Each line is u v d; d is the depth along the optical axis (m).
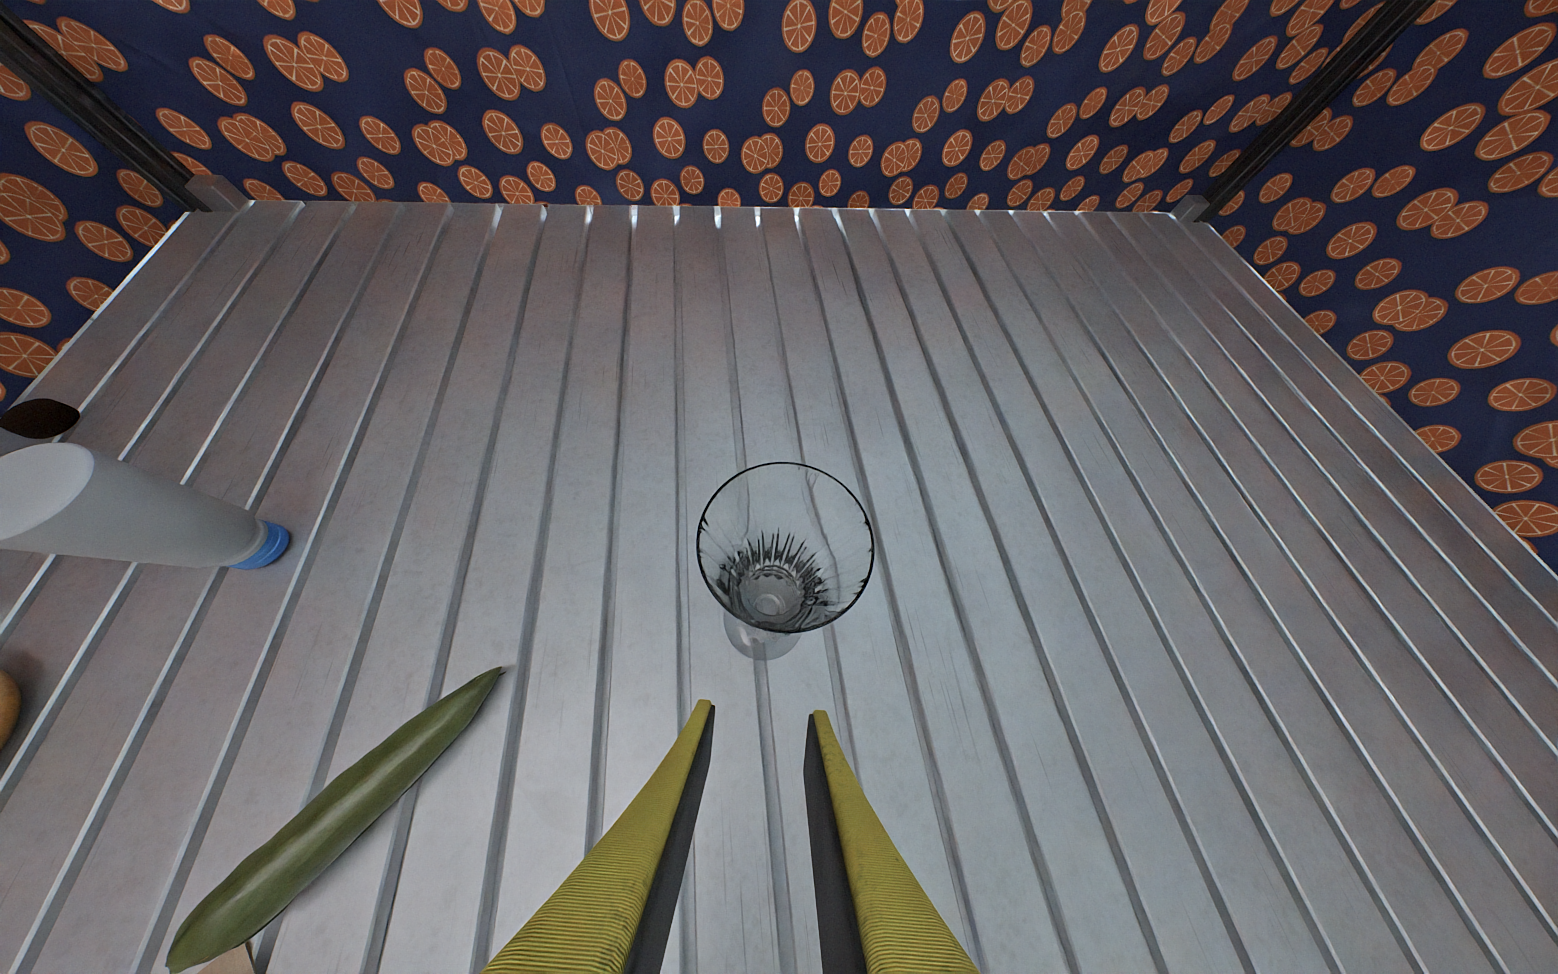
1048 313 0.494
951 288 0.501
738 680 0.283
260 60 0.373
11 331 0.335
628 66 0.407
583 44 0.389
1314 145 0.509
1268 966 0.238
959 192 0.562
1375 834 0.272
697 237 0.506
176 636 0.268
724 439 0.373
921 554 0.337
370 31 0.366
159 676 0.257
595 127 0.448
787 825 0.249
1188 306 0.524
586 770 0.253
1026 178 0.555
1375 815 0.277
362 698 0.261
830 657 0.306
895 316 0.469
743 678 0.284
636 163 0.483
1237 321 0.518
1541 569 0.382
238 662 0.264
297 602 0.290
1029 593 0.330
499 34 0.377
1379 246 0.466
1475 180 0.404
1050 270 0.538
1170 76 0.470
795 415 0.396
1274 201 0.549
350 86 0.396
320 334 0.390
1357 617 0.344
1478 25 0.396
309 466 0.329
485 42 0.380
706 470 0.357
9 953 0.201
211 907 0.186
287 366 0.370
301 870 0.200
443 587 0.295
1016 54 0.435
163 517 0.229
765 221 0.533
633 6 0.371
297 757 0.245
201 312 0.390
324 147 0.435
